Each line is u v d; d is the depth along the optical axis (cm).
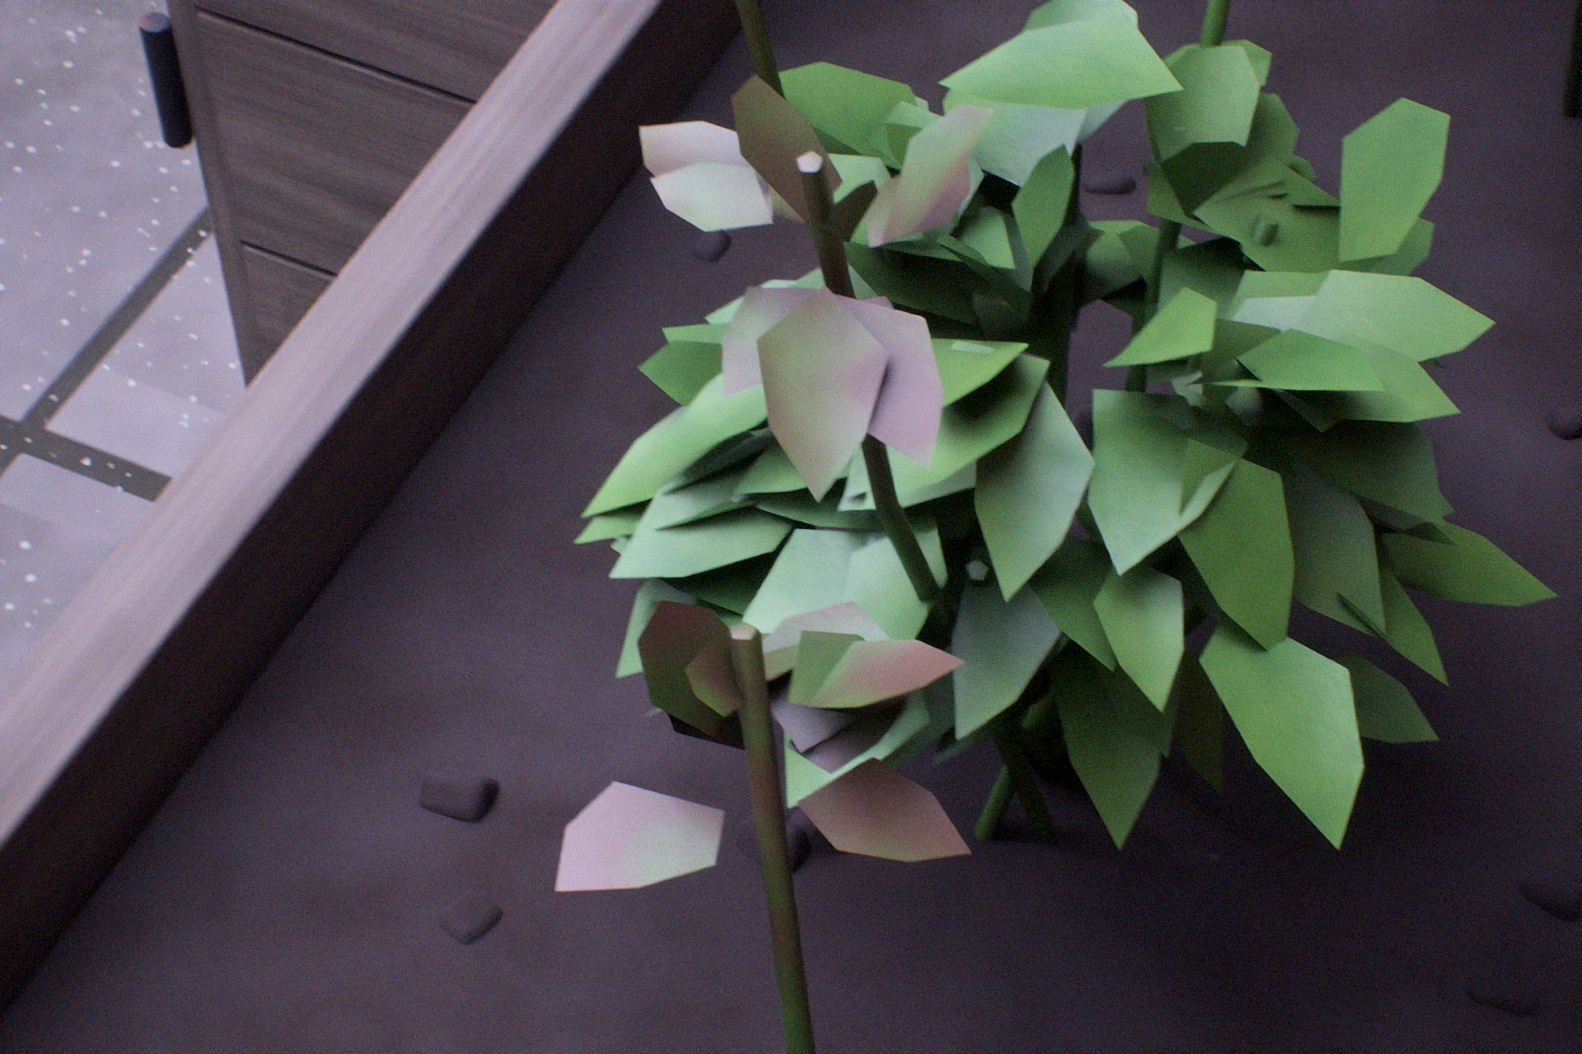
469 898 57.1
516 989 56.0
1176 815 58.3
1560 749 59.2
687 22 69.4
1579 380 65.1
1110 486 47.3
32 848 55.0
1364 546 49.8
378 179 124.5
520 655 60.7
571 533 62.7
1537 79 70.8
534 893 57.3
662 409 64.7
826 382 38.4
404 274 62.5
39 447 147.9
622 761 59.1
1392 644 49.7
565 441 64.2
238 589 58.8
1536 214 68.1
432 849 57.9
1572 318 66.2
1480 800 58.5
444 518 62.9
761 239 67.8
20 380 150.3
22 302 153.5
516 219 64.6
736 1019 55.6
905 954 56.4
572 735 59.5
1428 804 58.5
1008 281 48.0
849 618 37.2
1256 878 57.4
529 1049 55.3
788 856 37.0
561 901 57.2
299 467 59.4
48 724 55.6
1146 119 52.4
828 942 56.6
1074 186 52.9
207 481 59.1
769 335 38.3
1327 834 46.7
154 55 125.0
